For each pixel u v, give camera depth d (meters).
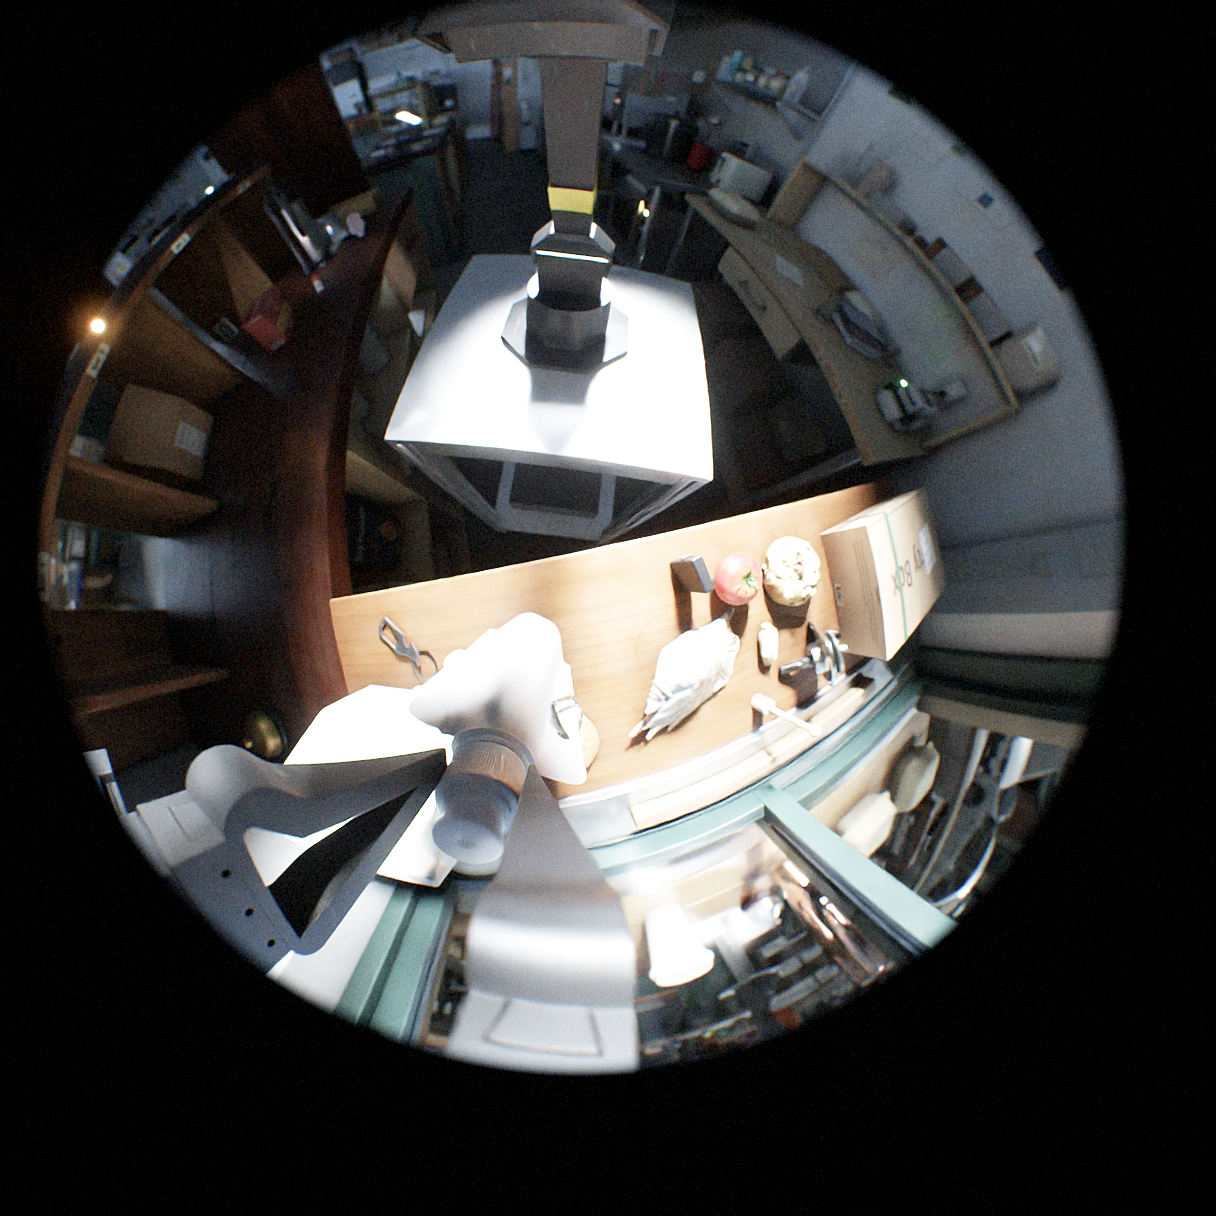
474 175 1.918
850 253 0.521
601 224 1.336
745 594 0.272
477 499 0.758
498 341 0.383
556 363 0.374
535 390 0.373
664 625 0.301
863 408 0.479
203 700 0.210
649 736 0.269
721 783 0.242
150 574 0.814
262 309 0.249
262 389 0.324
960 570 0.357
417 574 0.723
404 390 0.356
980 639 0.193
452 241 1.340
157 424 0.158
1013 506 0.266
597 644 0.291
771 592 0.306
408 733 0.171
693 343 0.420
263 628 0.267
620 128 0.826
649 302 0.429
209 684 0.222
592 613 0.296
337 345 0.352
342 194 0.396
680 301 0.440
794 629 0.315
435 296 0.983
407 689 0.261
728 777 0.247
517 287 0.409
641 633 0.297
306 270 0.371
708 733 0.284
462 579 0.289
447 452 0.386
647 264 1.224
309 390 0.334
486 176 1.915
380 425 0.639
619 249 1.281
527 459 0.393
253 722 0.203
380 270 0.436
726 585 0.276
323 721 0.156
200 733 0.189
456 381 0.366
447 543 1.104
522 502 1.017
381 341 0.683
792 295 0.529
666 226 0.965
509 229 1.645
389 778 0.050
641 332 0.412
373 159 0.601
